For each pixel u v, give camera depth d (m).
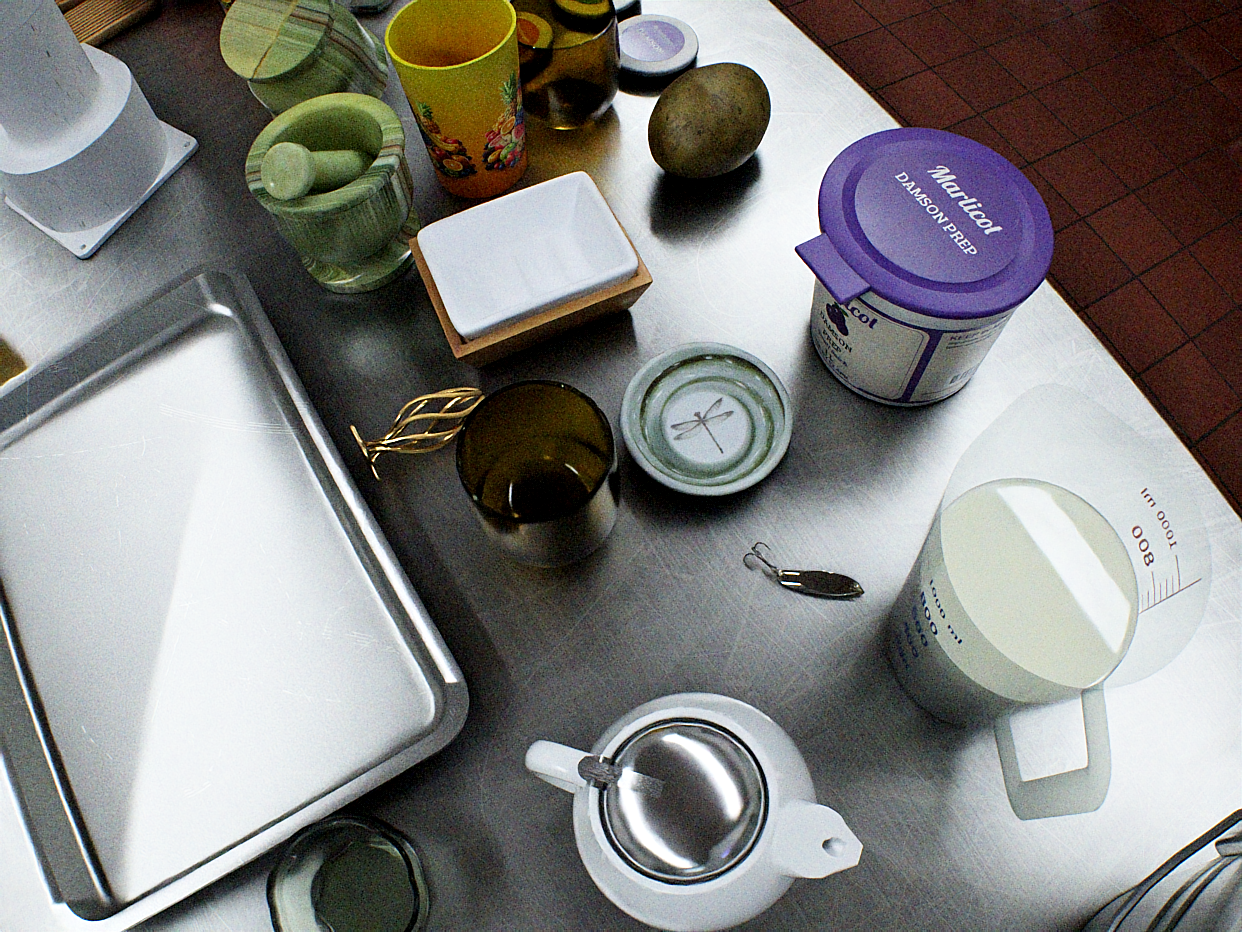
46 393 0.581
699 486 0.513
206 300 0.605
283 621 0.516
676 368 0.552
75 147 0.593
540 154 0.649
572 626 0.507
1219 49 1.851
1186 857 0.285
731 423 0.541
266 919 0.449
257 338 0.583
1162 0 1.927
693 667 0.493
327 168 0.533
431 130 0.576
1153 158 1.709
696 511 0.530
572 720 0.486
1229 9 1.916
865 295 0.462
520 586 0.518
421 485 0.547
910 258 0.454
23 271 0.646
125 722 0.496
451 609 0.515
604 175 0.637
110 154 0.611
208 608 0.522
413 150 0.660
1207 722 0.455
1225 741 0.450
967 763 0.460
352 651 0.507
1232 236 1.618
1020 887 0.431
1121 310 1.559
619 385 0.566
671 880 0.350
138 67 0.736
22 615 0.527
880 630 0.494
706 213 0.617
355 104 0.554
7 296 0.637
